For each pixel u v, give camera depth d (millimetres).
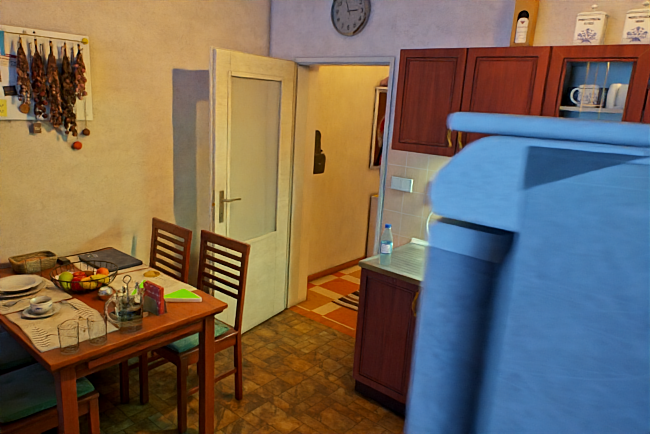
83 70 2667
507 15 2592
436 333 328
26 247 2704
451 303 317
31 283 2363
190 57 3249
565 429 281
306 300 4255
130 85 2974
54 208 2777
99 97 2846
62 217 2821
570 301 269
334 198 4757
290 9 3560
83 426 2518
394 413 2776
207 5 3270
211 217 3116
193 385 2926
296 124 3712
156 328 2046
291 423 2638
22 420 1878
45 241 2775
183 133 3323
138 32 2947
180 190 3395
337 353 3396
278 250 3802
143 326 2056
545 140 268
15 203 2619
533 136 275
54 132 2697
